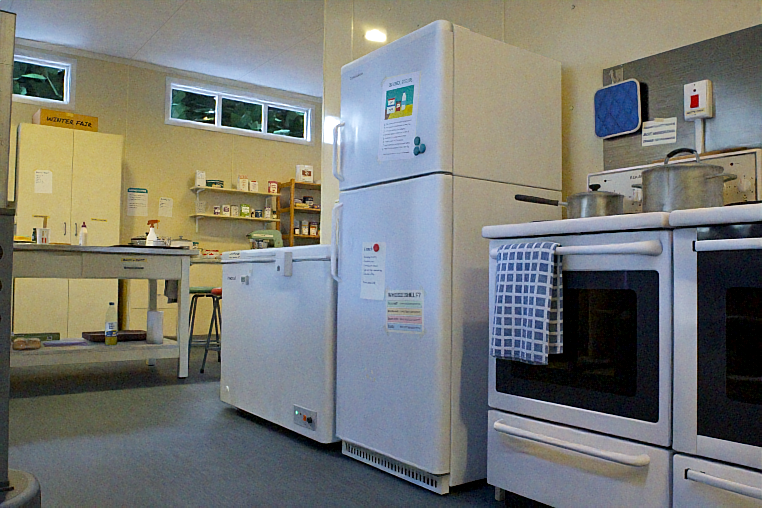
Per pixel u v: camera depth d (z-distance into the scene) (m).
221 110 7.292
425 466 2.049
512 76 2.259
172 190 6.878
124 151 6.584
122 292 6.275
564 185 2.466
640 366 1.527
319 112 8.006
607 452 1.540
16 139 5.814
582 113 2.406
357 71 2.446
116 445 2.606
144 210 6.693
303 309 2.681
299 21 5.590
